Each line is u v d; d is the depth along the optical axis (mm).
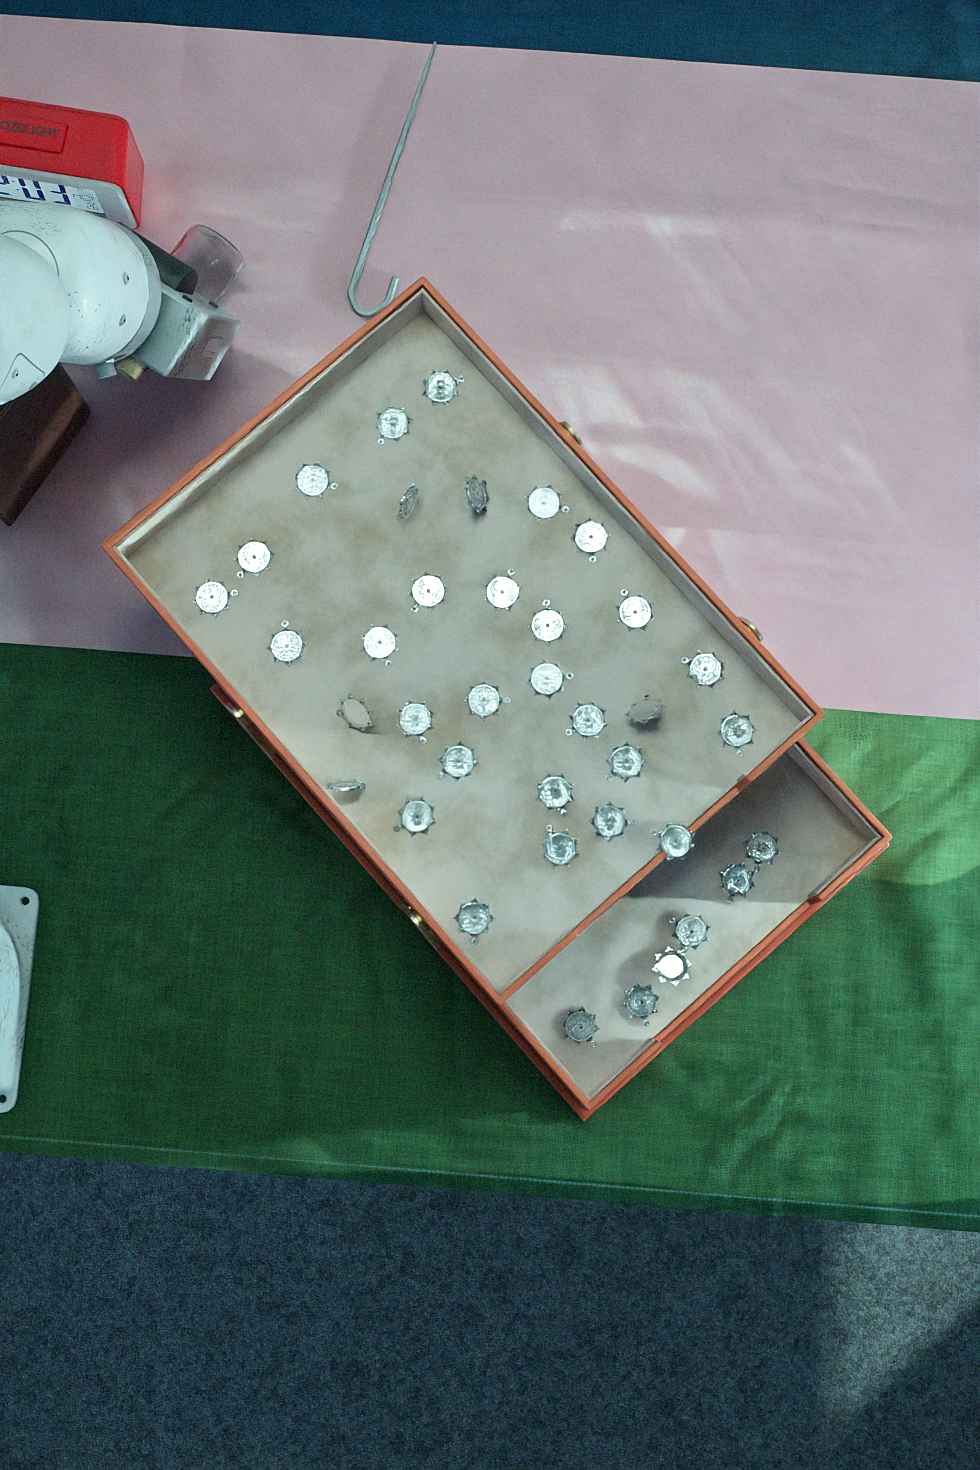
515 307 1143
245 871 1089
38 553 1121
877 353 1136
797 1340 1715
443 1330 1719
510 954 984
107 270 904
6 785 1099
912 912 1082
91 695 1107
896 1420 1703
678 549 1116
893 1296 1720
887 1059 1068
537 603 1014
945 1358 1711
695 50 1171
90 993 1078
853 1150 1060
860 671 1104
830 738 1099
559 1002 1057
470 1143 1063
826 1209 1055
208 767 1099
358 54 1172
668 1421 1704
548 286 1146
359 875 1088
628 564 1017
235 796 1096
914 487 1123
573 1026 1054
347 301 1145
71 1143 1065
